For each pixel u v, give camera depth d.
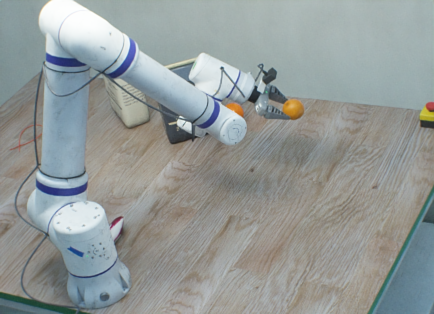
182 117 3.223
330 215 3.195
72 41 2.717
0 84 4.887
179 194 3.437
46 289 3.123
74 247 2.900
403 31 3.738
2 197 3.611
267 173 3.453
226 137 3.087
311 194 3.307
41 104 4.157
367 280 2.906
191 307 2.939
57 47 2.834
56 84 2.877
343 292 2.880
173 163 3.607
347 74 3.962
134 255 3.194
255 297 2.928
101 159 3.713
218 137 3.095
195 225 3.273
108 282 2.990
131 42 2.796
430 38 3.704
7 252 3.323
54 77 2.872
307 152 3.519
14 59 4.742
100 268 2.955
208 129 3.071
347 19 3.815
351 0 3.759
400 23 3.723
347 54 3.907
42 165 3.011
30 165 3.764
